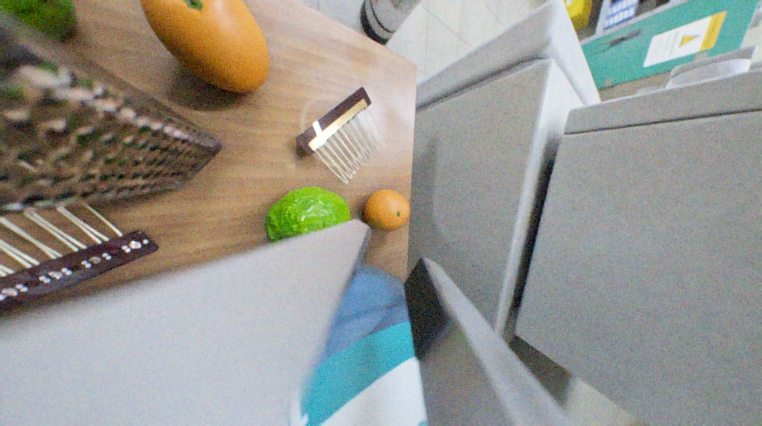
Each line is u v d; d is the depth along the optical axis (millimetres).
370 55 165
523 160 213
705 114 139
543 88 191
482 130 251
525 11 1607
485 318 278
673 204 153
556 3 177
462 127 277
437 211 341
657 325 166
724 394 143
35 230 86
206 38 77
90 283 99
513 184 224
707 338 147
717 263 140
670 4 1228
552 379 308
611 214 183
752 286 130
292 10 126
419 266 68
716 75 149
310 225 101
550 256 230
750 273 130
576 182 202
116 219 100
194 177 114
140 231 104
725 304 139
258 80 102
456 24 1149
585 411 267
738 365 137
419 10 971
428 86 328
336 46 147
